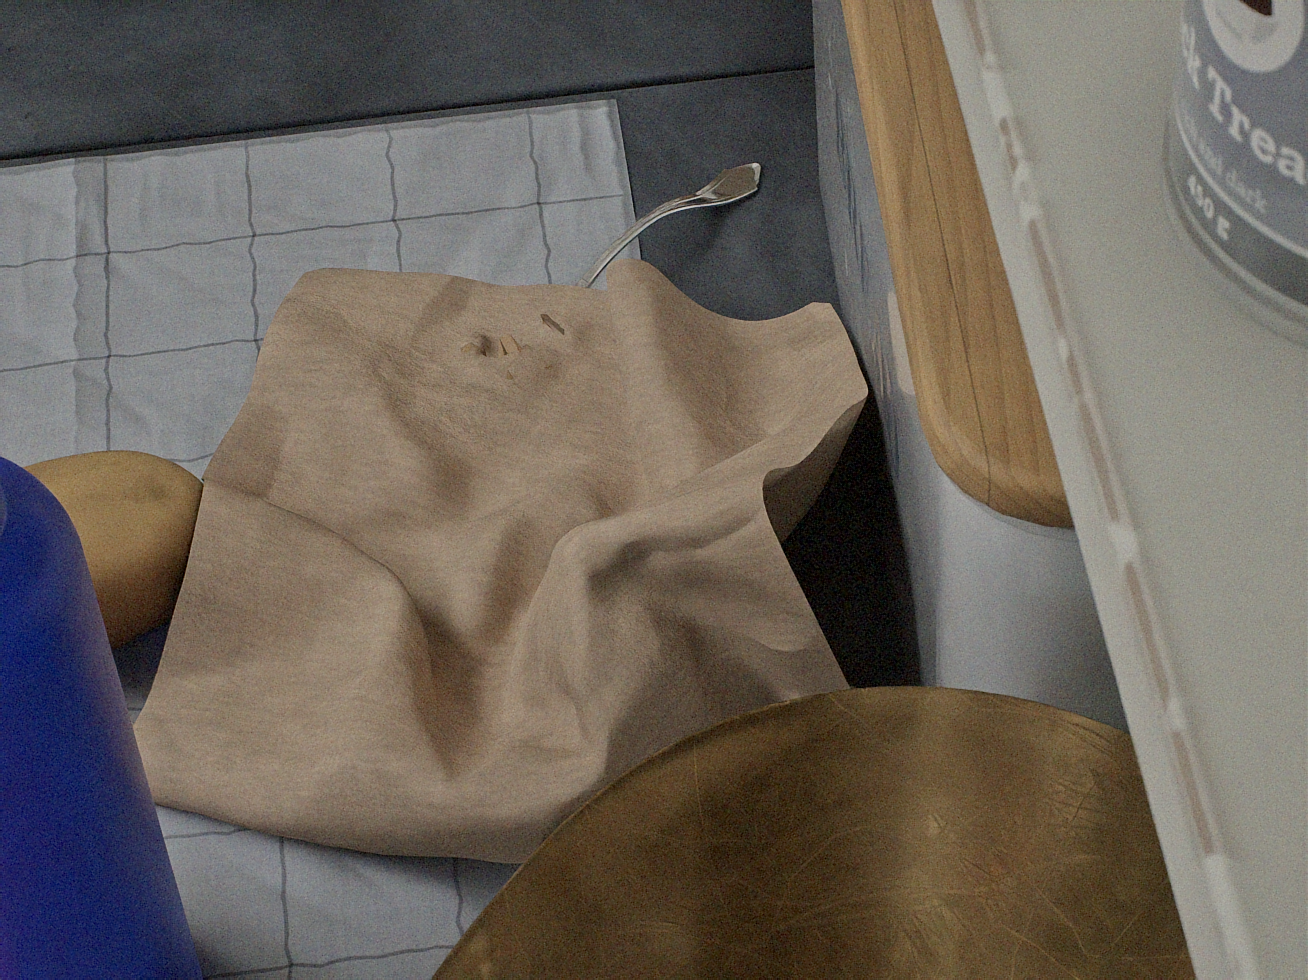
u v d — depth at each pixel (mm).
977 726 709
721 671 882
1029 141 471
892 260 769
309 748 900
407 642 917
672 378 960
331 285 1035
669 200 1073
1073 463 445
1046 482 712
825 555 968
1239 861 386
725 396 979
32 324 1046
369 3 1147
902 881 717
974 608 771
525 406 1001
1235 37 418
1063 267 453
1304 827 389
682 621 872
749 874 711
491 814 861
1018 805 710
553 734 880
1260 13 410
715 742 704
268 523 940
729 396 980
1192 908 398
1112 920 703
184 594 926
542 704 900
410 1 1147
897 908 718
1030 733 706
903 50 809
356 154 1093
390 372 1002
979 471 718
